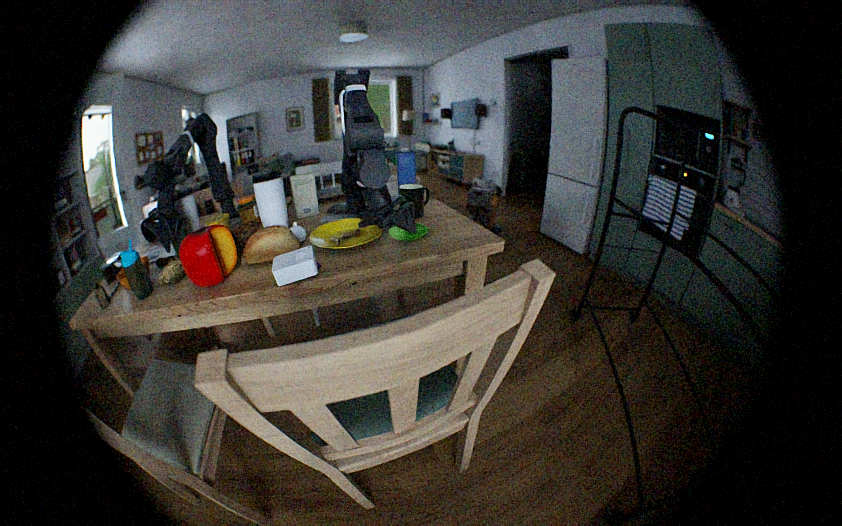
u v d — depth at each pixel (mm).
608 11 1197
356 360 193
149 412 304
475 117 3972
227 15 1272
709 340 811
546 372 1027
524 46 2519
